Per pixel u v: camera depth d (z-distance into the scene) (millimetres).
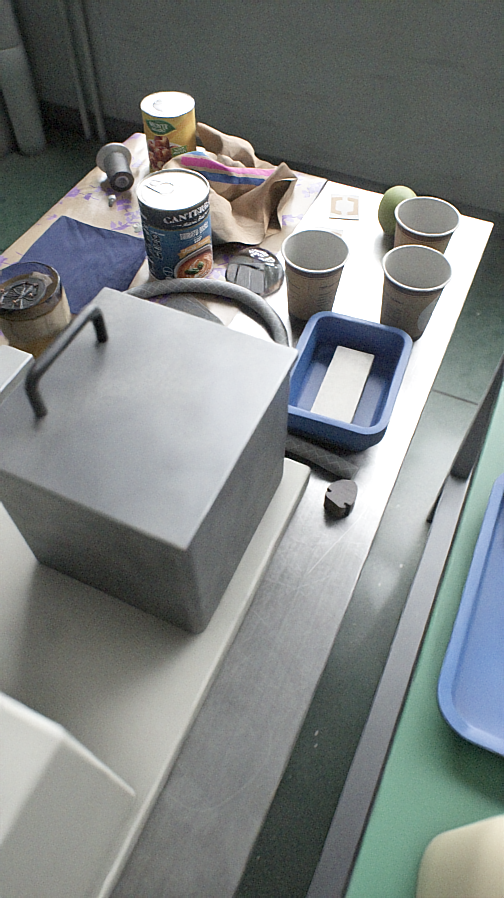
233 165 895
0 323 685
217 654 512
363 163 2165
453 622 537
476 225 896
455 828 448
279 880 1102
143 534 386
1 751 268
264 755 495
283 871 1110
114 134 2515
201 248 785
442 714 468
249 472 469
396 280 754
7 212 2259
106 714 484
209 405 442
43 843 297
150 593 480
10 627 524
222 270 835
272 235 880
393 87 1933
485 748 454
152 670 504
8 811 255
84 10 2168
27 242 861
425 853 431
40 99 2540
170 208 730
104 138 2526
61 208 909
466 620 507
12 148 2498
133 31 2152
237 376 458
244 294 783
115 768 462
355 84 1975
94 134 2557
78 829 343
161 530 385
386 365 730
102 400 445
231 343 477
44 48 2351
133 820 442
